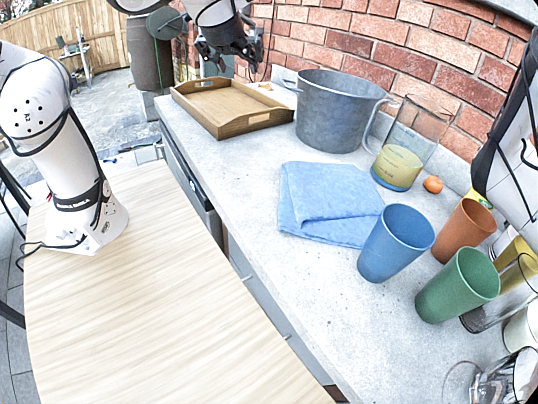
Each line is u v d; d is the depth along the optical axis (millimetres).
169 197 573
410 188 529
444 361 234
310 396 281
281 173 512
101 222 424
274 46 1028
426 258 372
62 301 337
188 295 392
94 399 231
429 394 202
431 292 267
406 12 480
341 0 631
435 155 561
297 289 321
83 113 2823
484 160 203
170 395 265
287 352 333
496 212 441
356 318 291
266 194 468
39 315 303
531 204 152
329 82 677
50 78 210
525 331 188
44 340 273
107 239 446
